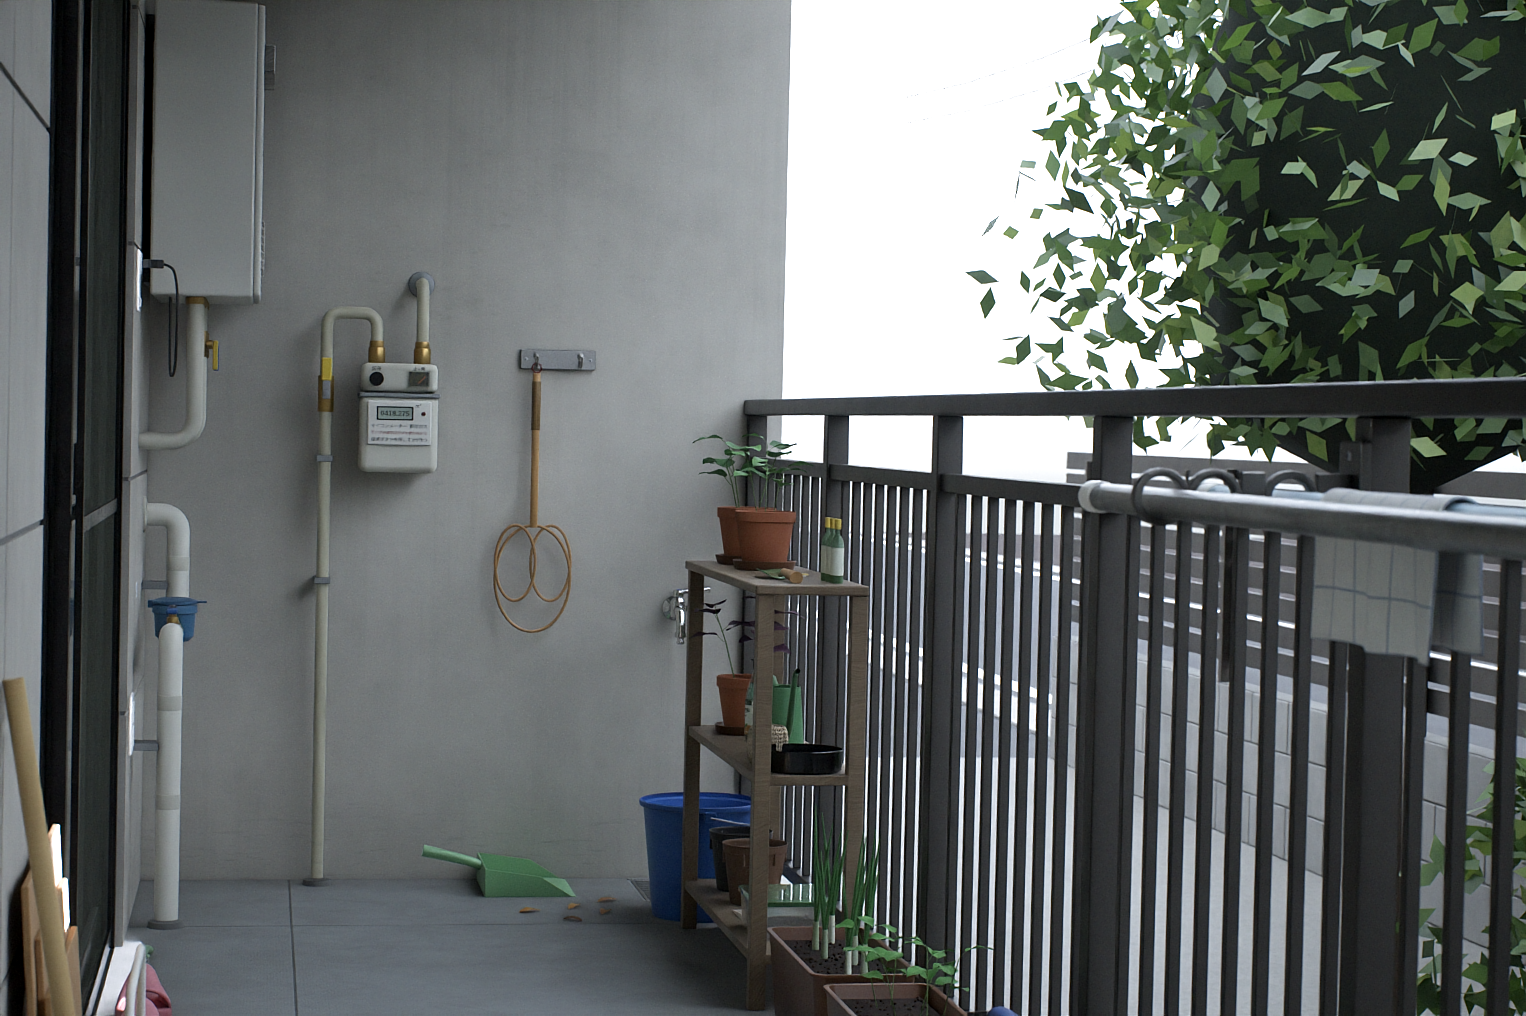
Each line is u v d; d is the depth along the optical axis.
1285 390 3.119
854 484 5.498
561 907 6.196
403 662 6.517
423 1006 5.120
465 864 6.411
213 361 6.117
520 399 6.543
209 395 6.424
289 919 5.971
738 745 5.615
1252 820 11.239
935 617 4.766
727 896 5.777
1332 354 7.534
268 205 6.433
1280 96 7.555
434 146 6.492
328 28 6.443
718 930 5.959
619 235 6.570
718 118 6.601
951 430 4.760
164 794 5.822
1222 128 7.418
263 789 6.472
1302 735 3.132
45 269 3.339
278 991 5.223
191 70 5.872
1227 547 11.650
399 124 6.477
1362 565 2.663
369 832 6.516
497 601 6.513
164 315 6.402
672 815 6.029
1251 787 11.257
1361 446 2.891
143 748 5.805
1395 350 7.460
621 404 6.583
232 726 6.456
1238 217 7.650
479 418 6.529
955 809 4.688
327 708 6.491
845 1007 4.400
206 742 6.447
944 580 4.766
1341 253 7.144
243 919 5.958
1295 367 7.474
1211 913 9.647
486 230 6.518
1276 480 2.900
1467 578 2.505
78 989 3.398
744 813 6.057
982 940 4.486
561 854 6.592
